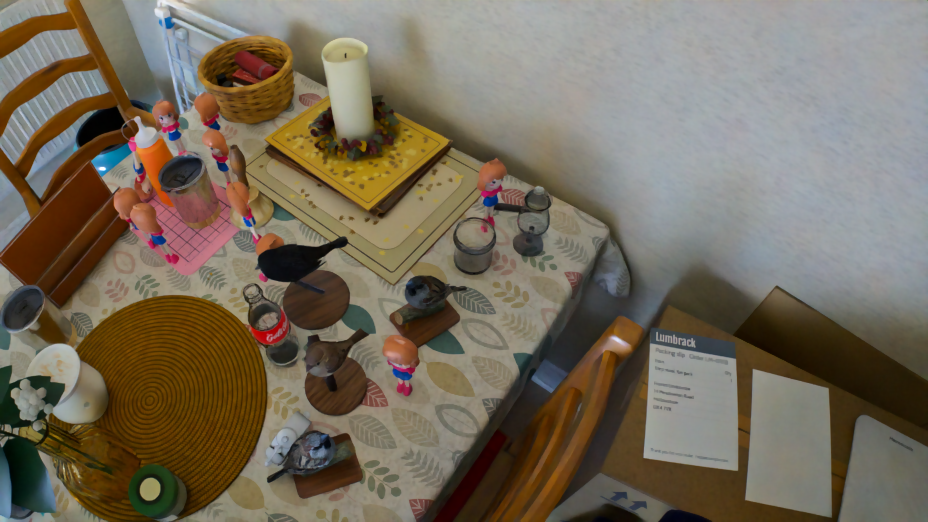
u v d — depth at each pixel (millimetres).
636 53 690
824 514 590
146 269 849
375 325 791
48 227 783
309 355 624
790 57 542
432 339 777
